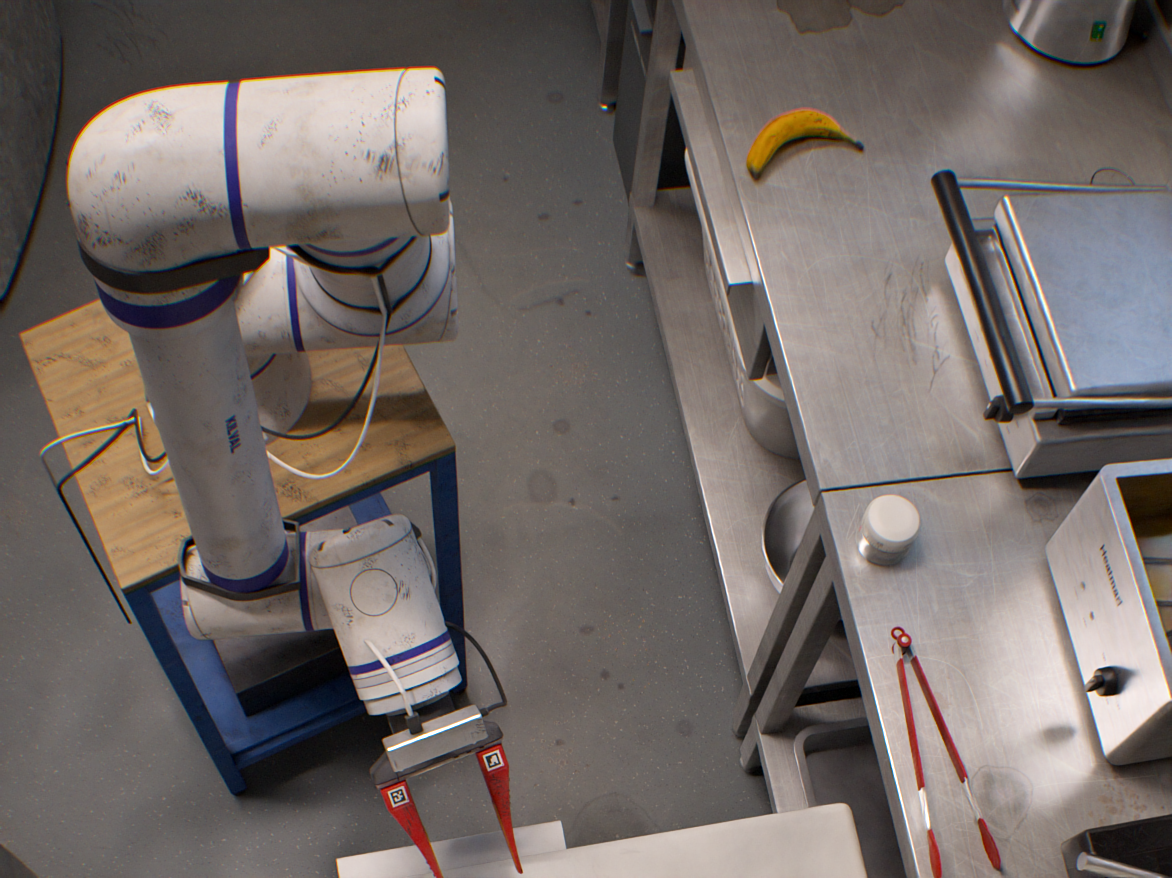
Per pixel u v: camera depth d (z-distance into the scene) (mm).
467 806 2506
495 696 2557
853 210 1814
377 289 1220
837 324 1768
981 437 1751
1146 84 1933
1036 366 1660
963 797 1638
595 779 2541
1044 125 1888
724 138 1822
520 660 2577
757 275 1792
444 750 1389
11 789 2426
